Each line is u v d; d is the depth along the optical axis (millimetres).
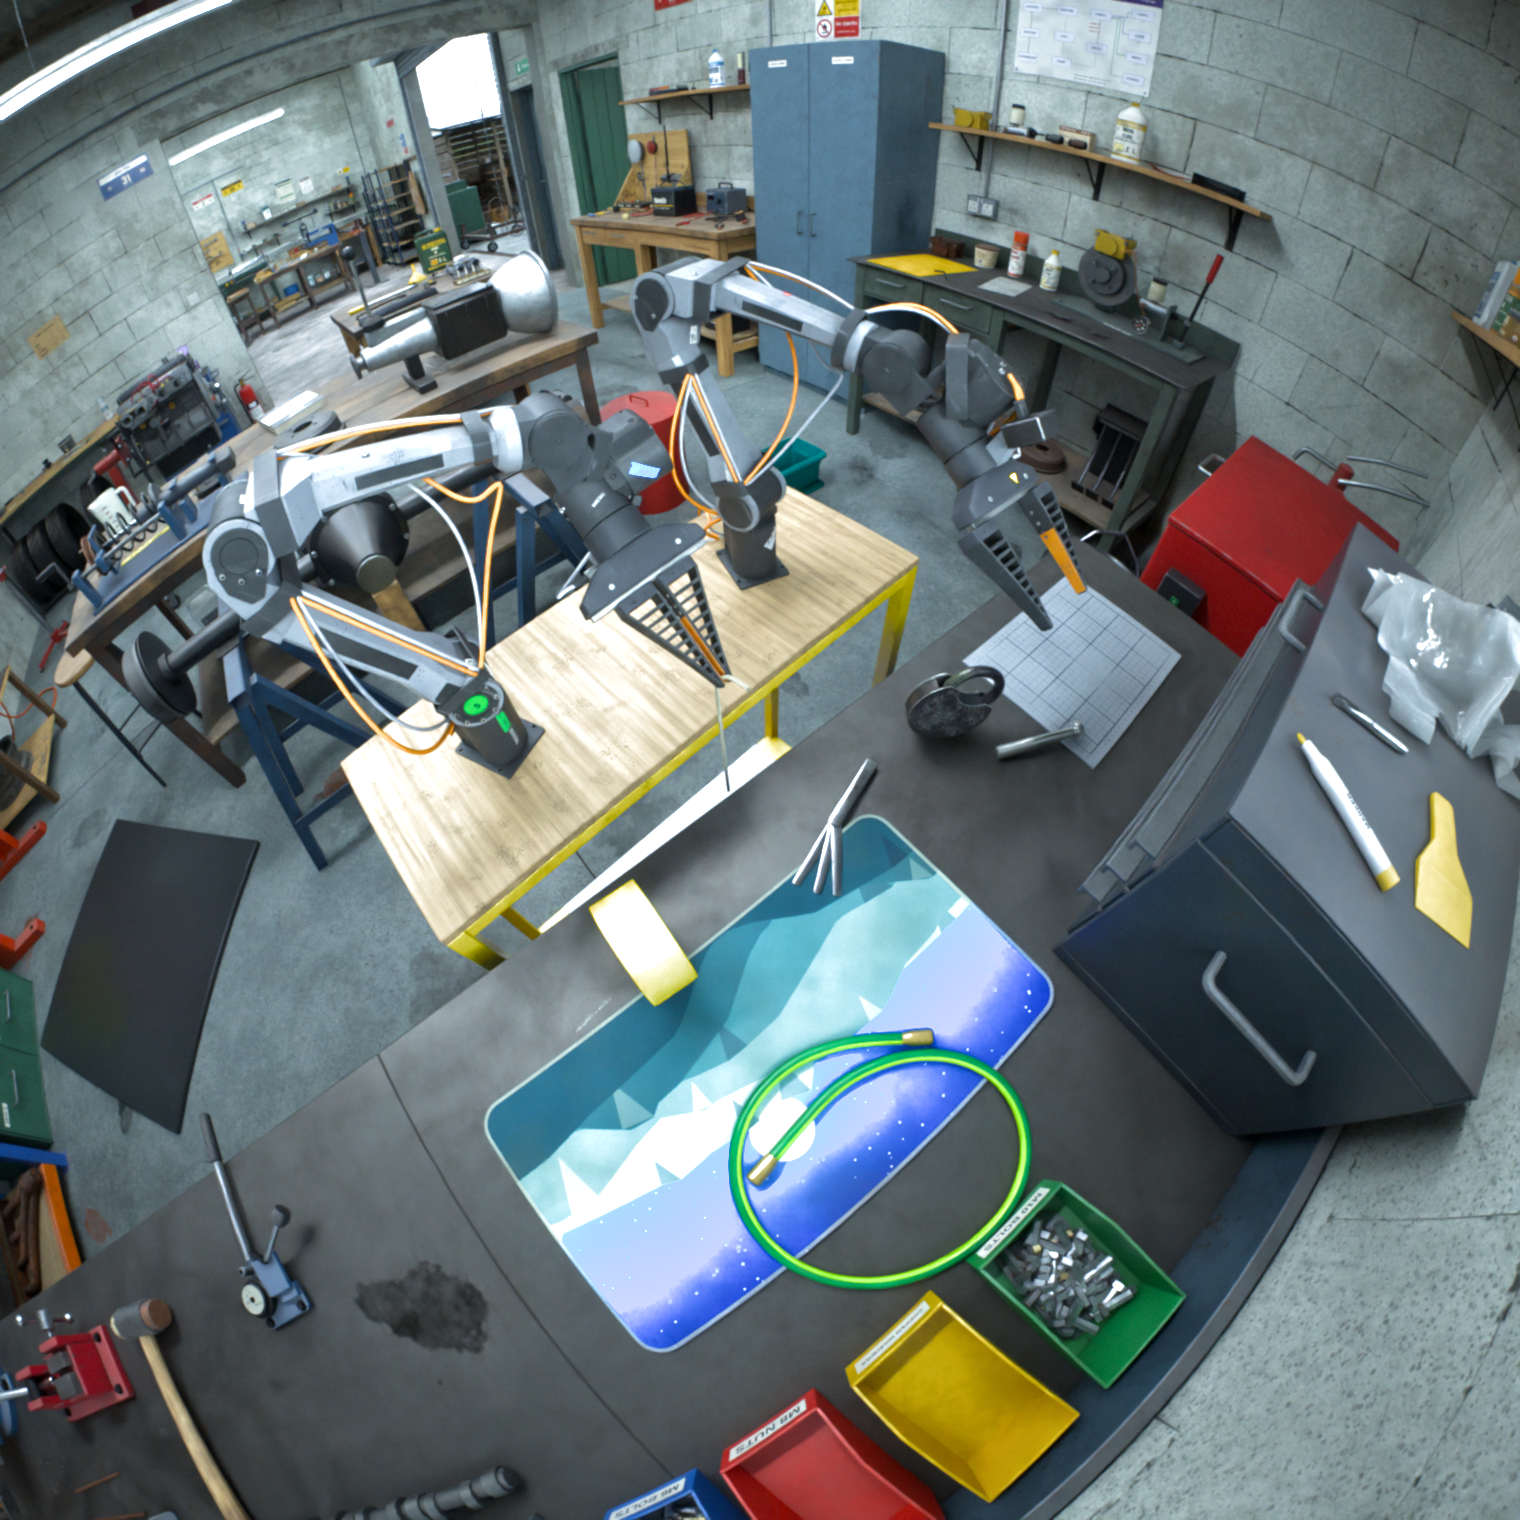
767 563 828
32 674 2388
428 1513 247
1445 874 257
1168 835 421
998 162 1712
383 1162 471
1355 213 840
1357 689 354
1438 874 259
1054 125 1420
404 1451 302
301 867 1628
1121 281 1550
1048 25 1081
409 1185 461
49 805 1808
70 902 1546
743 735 1814
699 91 2159
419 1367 359
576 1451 323
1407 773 310
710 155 2709
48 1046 1210
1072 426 2368
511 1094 511
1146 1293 354
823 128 1778
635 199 3274
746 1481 297
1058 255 1750
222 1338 335
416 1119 497
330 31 1730
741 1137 479
